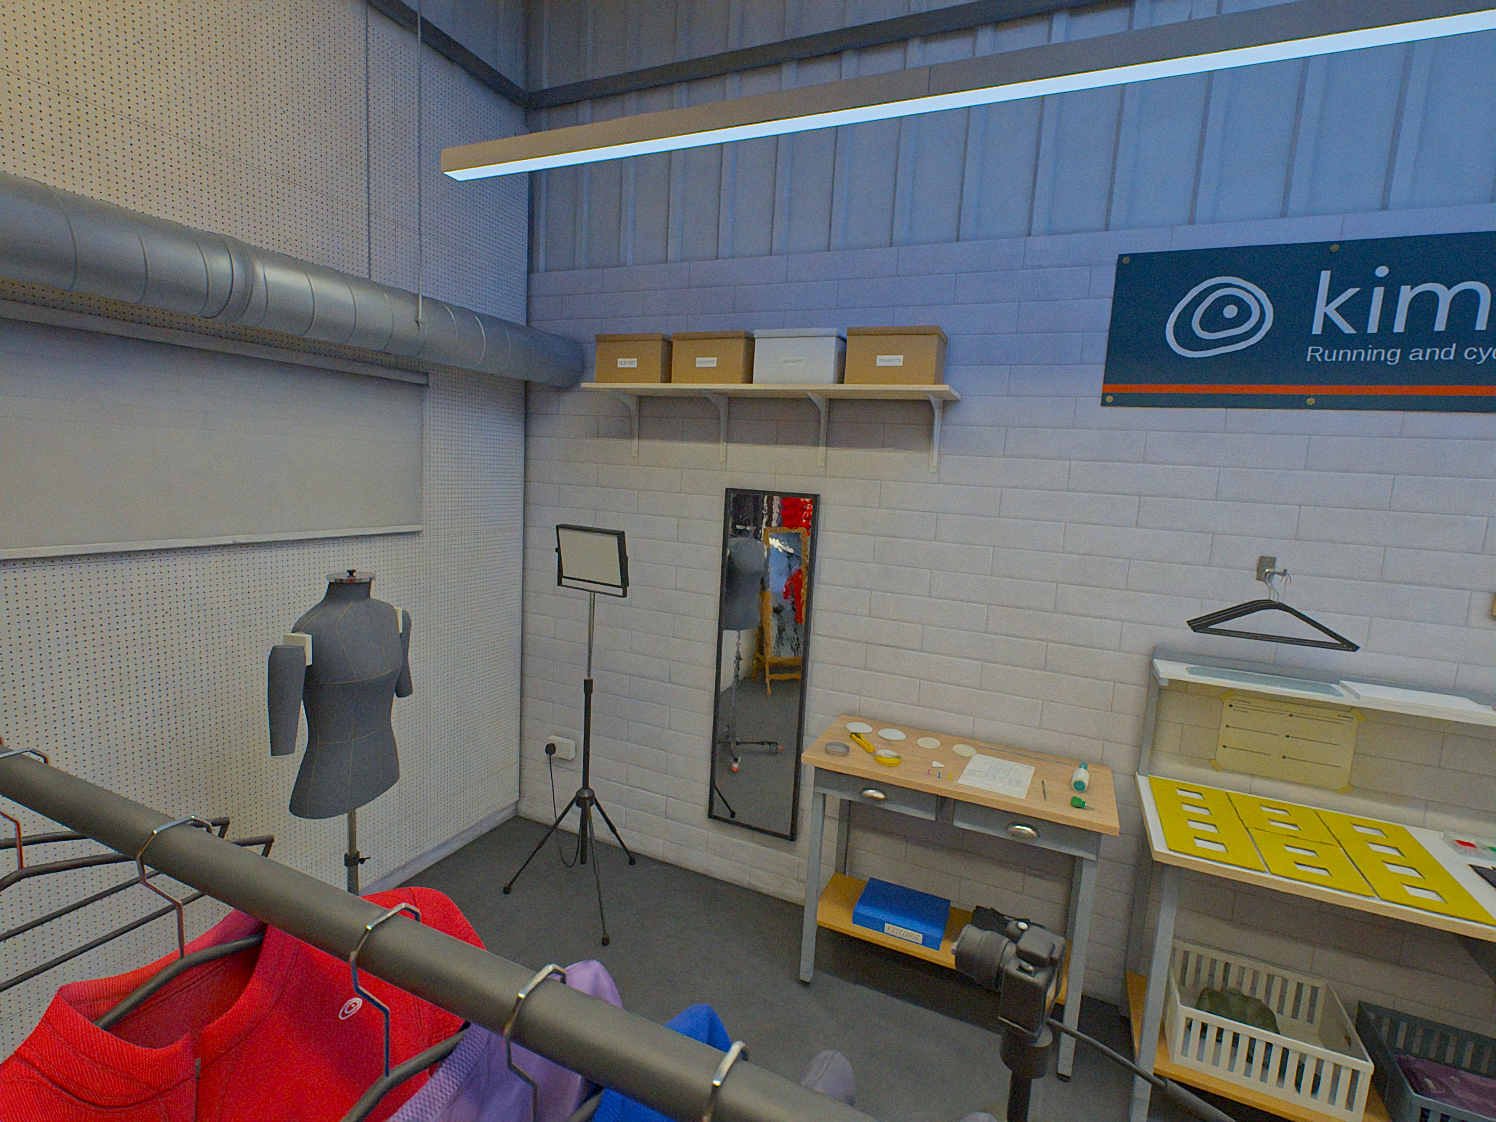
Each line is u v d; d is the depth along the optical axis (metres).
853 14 2.698
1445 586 2.120
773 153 2.896
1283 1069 2.049
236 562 2.314
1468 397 2.051
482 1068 0.477
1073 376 2.472
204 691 2.266
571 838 3.545
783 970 2.696
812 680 2.983
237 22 2.155
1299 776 2.311
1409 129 2.086
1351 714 2.240
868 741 2.648
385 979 0.396
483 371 2.902
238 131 2.188
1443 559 2.115
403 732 2.992
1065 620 2.558
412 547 2.936
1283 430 2.244
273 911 0.430
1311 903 2.332
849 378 2.511
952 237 2.646
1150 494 2.411
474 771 3.395
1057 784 2.362
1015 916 2.730
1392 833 2.124
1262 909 2.391
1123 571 2.466
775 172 2.896
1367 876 1.871
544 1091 0.567
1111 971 2.606
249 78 2.201
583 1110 0.420
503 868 3.255
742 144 2.946
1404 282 2.084
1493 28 1.205
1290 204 2.216
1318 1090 2.037
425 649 3.052
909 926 2.526
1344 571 2.215
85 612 1.966
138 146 1.966
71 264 1.624
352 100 2.507
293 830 2.590
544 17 3.259
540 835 3.556
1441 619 2.130
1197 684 2.406
